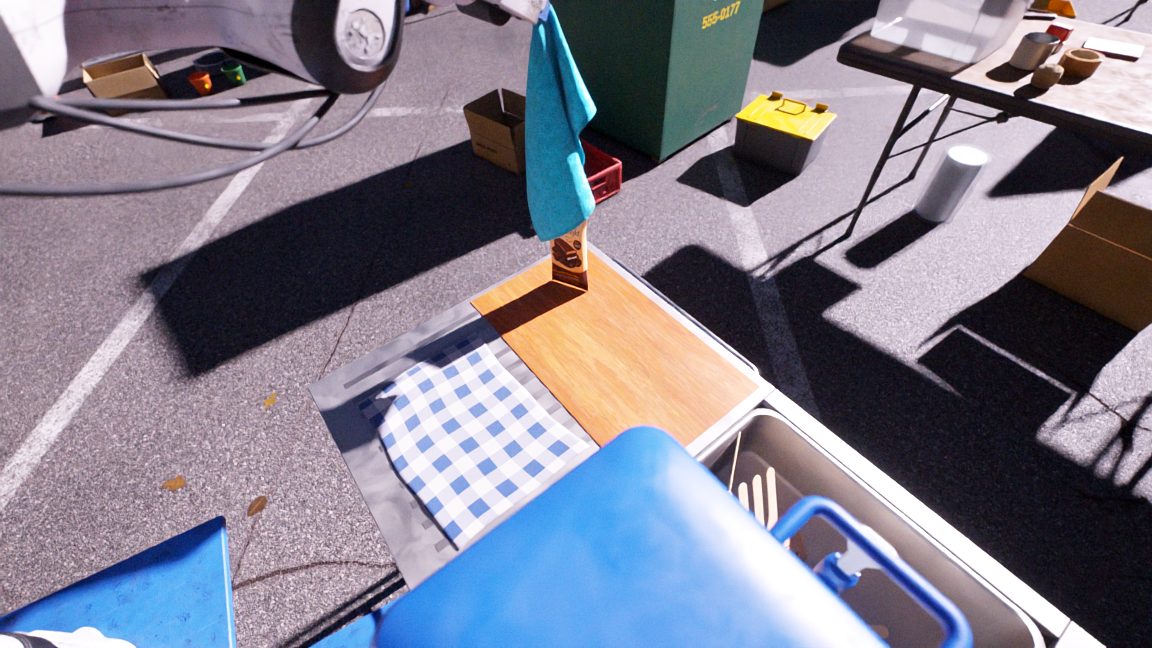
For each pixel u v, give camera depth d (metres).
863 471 0.680
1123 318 1.847
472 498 0.685
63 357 2.050
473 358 0.839
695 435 0.726
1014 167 2.514
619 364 0.815
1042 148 2.605
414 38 4.064
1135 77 1.555
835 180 2.528
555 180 0.661
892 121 2.855
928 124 2.813
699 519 0.291
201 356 2.012
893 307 1.975
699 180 2.593
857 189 2.471
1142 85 1.521
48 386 1.957
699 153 2.754
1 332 2.163
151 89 3.462
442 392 0.800
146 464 1.714
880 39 1.833
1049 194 2.365
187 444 1.755
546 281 0.947
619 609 0.262
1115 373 1.731
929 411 1.678
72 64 0.325
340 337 2.036
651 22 2.233
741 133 2.599
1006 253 2.131
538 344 0.851
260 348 2.022
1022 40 1.606
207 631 0.635
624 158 2.764
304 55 0.363
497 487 0.693
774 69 3.354
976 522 1.444
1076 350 1.800
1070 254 1.881
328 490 1.617
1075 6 3.742
